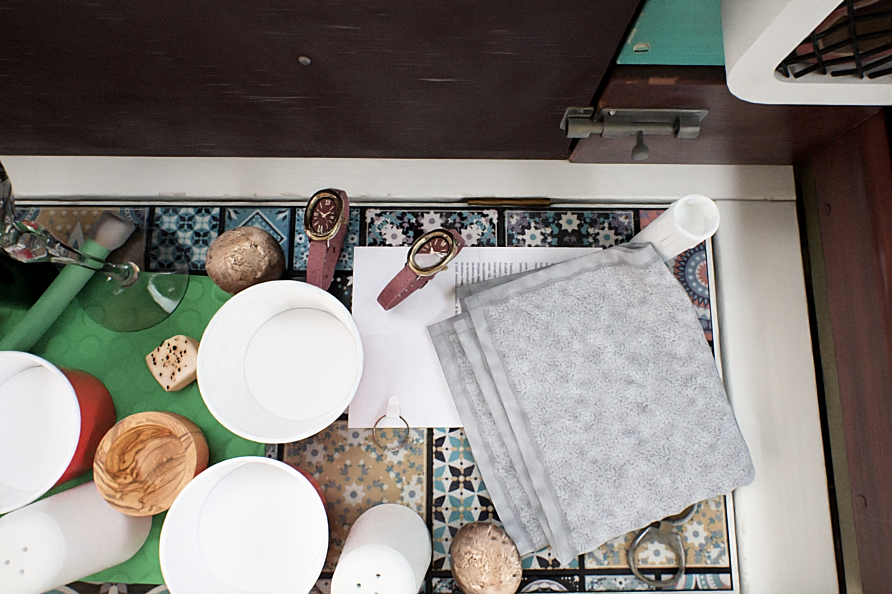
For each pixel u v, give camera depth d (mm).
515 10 238
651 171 407
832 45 209
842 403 360
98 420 342
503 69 283
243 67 280
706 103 317
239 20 244
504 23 247
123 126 343
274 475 349
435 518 362
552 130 350
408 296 386
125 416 365
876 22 219
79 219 389
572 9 238
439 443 370
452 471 367
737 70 220
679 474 353
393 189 399
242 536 342
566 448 356
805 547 365
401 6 235
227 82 294
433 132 353
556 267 376
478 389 368
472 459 369
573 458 355
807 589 360
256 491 347
